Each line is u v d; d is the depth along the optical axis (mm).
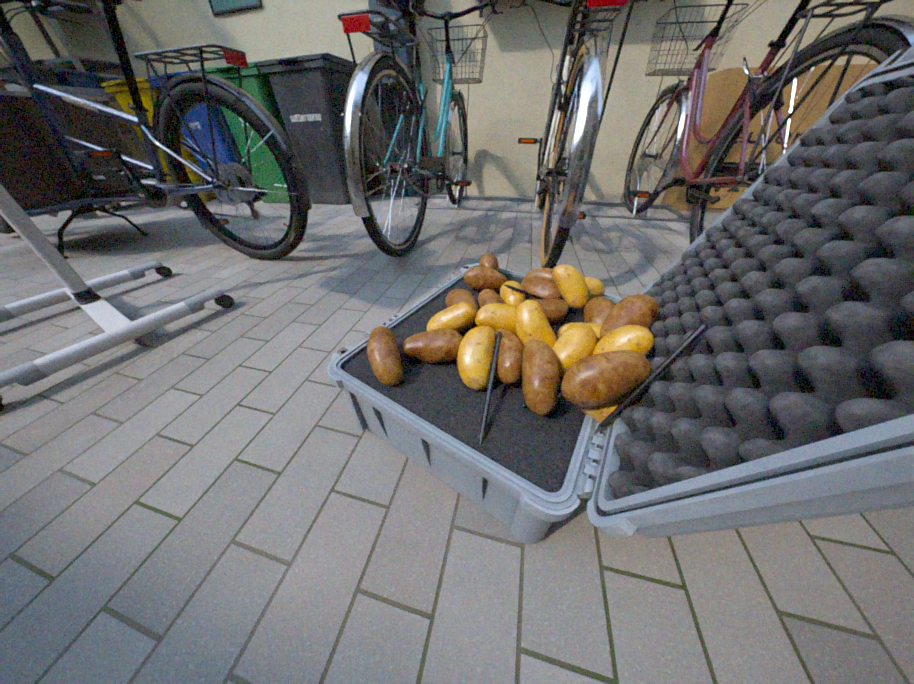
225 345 755
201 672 284
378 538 387
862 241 195
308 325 828
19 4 2442
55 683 276
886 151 206
